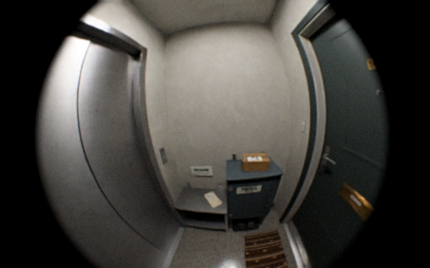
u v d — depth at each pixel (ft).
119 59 1.066
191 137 3.104
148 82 2.021
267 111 2.584
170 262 1.219
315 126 1.437
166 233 2.066
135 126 1.934
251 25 1.773
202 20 1.760
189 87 2.720
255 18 1.486
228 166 2.686
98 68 0.658
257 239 2.033
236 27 1.903
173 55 2.470
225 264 1.283
